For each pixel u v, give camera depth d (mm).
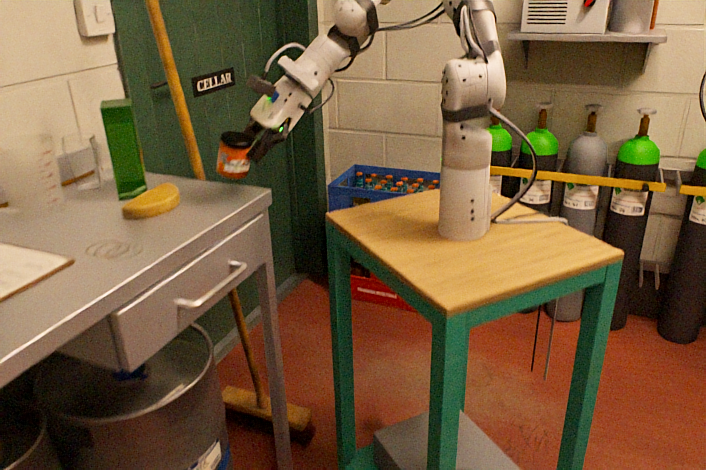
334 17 1128
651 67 2012
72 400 1297
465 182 1064
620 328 2290
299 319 2434
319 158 2540
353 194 2346
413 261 1042
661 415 1863
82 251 1007
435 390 984
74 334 827
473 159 1046
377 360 2165
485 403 1937
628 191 2053
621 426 1824
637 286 2338
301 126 2480
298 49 2342
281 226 2609
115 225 1107
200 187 1289
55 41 1290
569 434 1235
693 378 2022
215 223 1102
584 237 1112
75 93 1358
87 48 1371
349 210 1269
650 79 2028
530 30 1910
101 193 1272
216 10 1971
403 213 1245
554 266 1010
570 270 998
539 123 2138
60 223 1124
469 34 1007
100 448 1190
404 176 2541
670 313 2180
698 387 1979
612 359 2131
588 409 1196
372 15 1132
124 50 1449
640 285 2158
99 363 963
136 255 984
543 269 1001
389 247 1096
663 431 1800
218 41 2006
